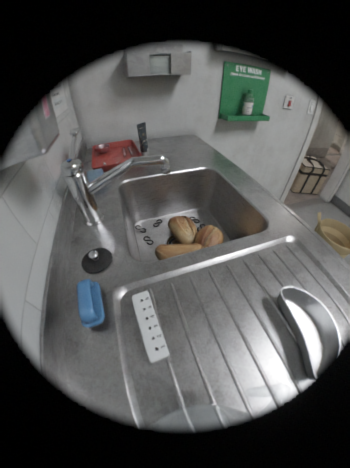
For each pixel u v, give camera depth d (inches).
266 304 11.93
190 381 8.84
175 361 9.56
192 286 12.94
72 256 14.40
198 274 13.65
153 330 9.90
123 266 13.79
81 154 26.97
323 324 10.16
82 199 14.84
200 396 8.30
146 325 10.09
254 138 43.70
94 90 26.18
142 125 25.75
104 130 31.60
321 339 9.84
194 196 29.11
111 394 8.01
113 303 11.69
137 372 9.10
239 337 10.47
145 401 8.08
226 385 8.65
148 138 35.63
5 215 7.48
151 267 13.75
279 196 65.11
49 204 13.03
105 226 17.00
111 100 28.36
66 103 21.72
